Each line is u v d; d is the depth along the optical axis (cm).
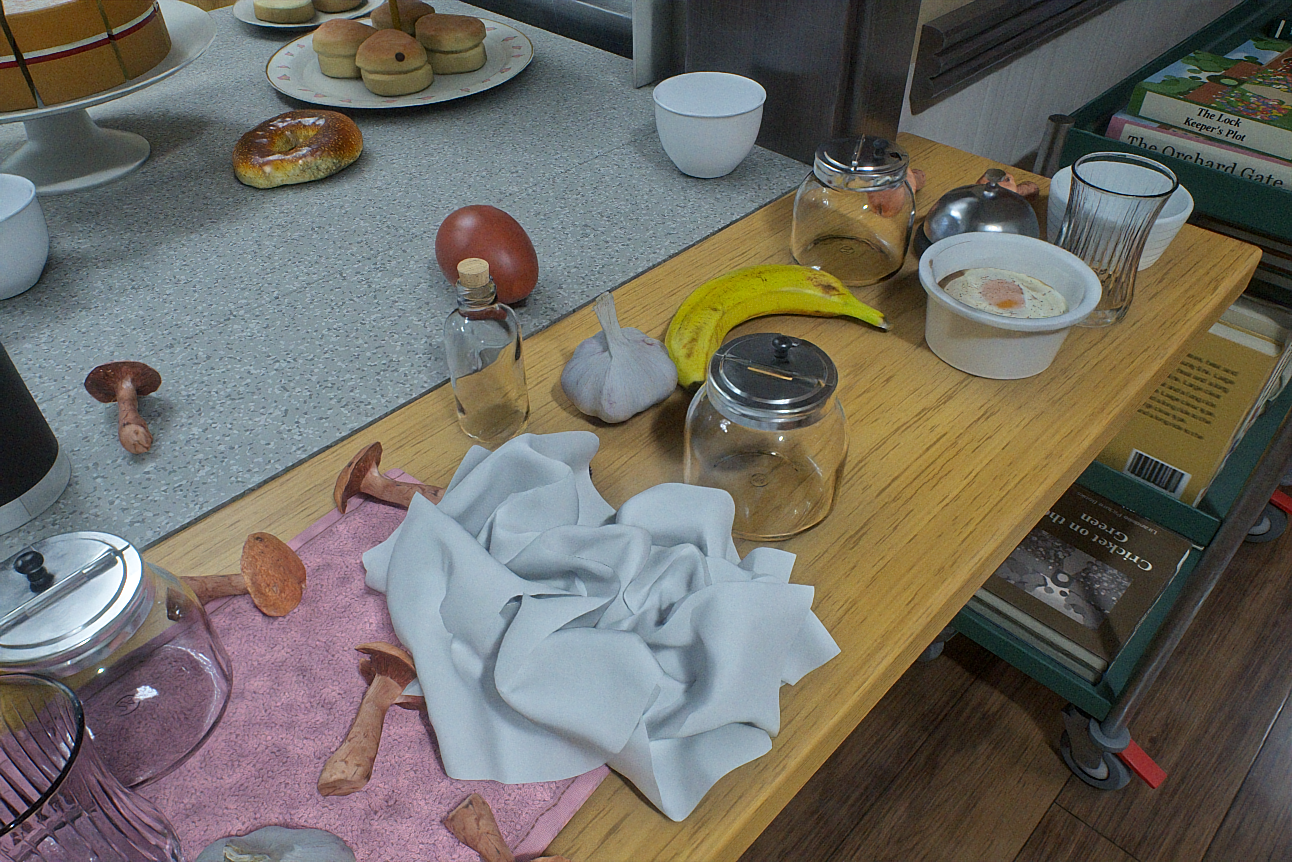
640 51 86.3
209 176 75.3
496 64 91.8
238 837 30.7
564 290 62.0
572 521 40.7
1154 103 85.6
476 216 57.6
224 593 41.0
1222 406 91.0
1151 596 127.0
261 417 52.5
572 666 33.2
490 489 40.6
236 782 35.5
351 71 89.0
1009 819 126.9
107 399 52.9
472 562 35.0
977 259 57.7
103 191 73.5
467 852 33.4
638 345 49.7
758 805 35.5
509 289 57.4
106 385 51.6
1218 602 154.2
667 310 60.1
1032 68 95.6
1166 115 85.3
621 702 31.6
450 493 40.8
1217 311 62.2
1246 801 128.5
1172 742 135.3
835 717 38.1
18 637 30.9
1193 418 93.7
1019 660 125.6
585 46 97.2
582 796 34.9
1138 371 54.8
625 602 37.2
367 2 106.1
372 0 105.6
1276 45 103.4
